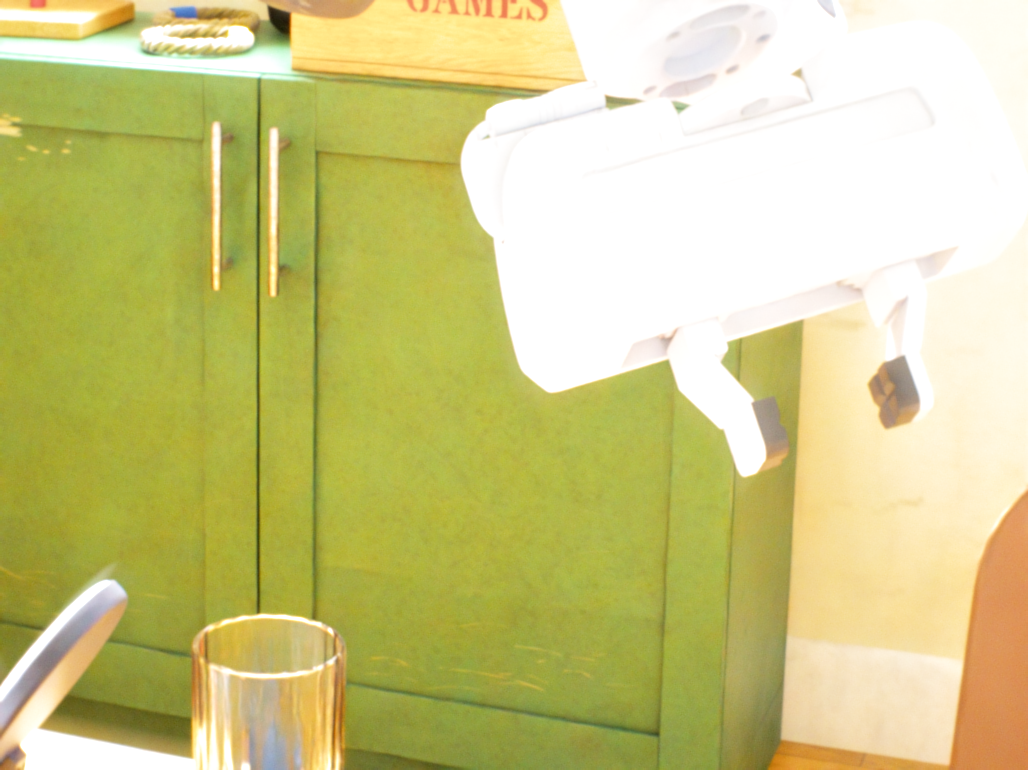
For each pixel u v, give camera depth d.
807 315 0.859
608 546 2.689
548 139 0.827
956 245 0.853
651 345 0.841
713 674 2.672
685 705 2.691
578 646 2.726
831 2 0.924
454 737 2.792
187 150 2.755
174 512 2.858
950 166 0.856
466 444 2.719
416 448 2.740
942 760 3.053
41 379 2.880
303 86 2.684
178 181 2.767
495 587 2.744
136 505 2.873
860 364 2.998
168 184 2.771
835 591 3.070
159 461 2.850
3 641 2.967
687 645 2.675
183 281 2.791
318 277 2.735
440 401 2.718
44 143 2.813
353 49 2.707
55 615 2.943
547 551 2.714
